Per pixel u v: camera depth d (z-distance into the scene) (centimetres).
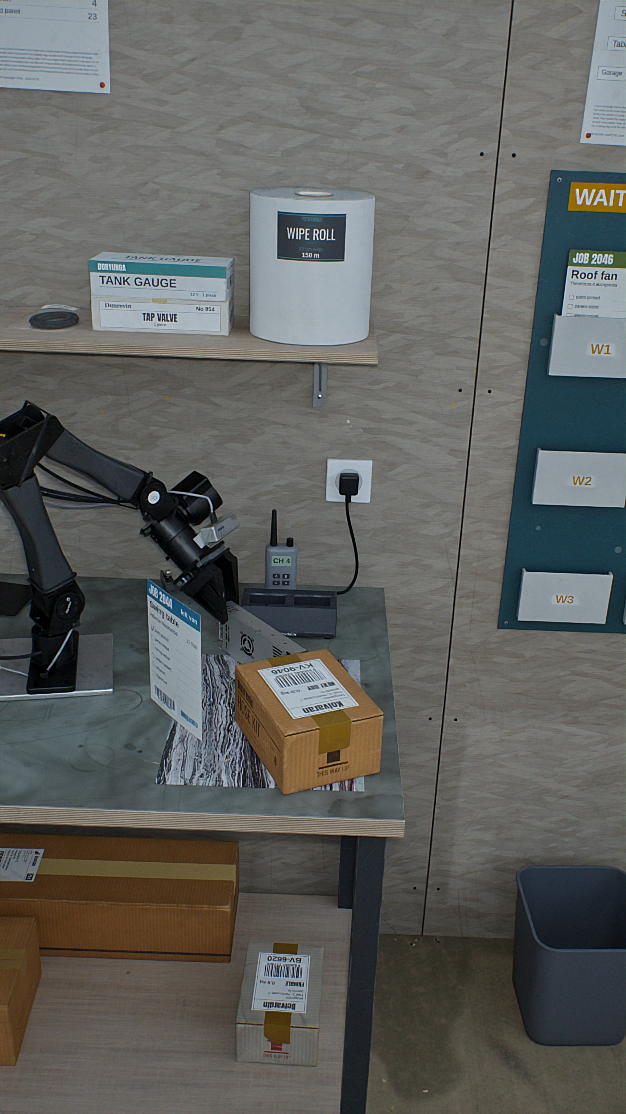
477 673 216.0
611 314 184.3
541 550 203.8
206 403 193.4
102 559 206.5
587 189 176.6
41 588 165.8
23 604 194.2
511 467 197.7
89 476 164.8
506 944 244.8
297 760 144.5
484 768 225.5
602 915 232.6
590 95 171.3
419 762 225.1
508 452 196.5
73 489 200.6
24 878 216.2
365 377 191.0
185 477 199.3
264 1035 192.3
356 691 152.7
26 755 152.8
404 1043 218.5
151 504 171.6
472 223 179.8
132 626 189.5
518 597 208.0
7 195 178.9
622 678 216.0
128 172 177.2
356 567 203.1
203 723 161.7
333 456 197.2
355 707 148.8
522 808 229.7
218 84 171.5
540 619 207.9
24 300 186.1
